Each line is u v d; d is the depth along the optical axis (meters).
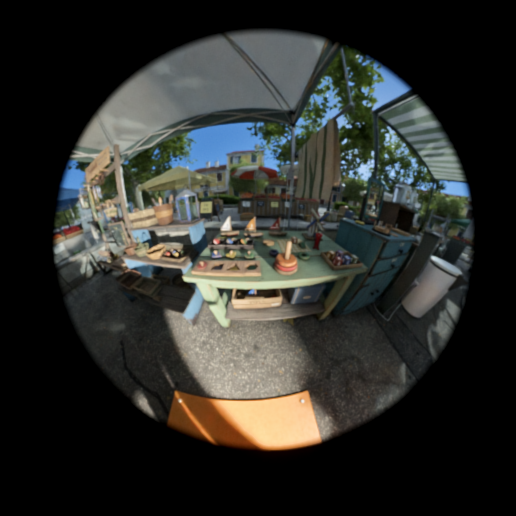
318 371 0.348
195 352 0.437
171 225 0.733
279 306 0.715
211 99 0.504
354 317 0.662
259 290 0.854
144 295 0.536
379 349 0.322
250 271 0.423
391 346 0.288
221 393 0.232
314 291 0.666
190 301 0.639
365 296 0.583
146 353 0.277
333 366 0.351
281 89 0.455
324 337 0.571
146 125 0.469
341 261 0.440
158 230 1.558
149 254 0.657
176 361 0.331
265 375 0.364
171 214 0.814
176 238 1.665
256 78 0.350
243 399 0.218
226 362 0.423
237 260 0.522
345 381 0.234
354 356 0.363
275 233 0.820
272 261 0.522
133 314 0.486
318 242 0.626
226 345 0.539
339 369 0.320
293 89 0.424
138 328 0.405
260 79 0.328
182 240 1.691
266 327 0.704
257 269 0.437
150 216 0.751
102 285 0.524
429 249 0.260
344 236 0.711
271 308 0.700
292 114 0.724
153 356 0.286
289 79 0.328
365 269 0.423
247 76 0.325
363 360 0.310
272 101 0.608
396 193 0.650
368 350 0.357
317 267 0.469
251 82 0.387
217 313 0.566
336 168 0.437
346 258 0.451
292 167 1.020
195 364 0.359
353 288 0.571
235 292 0.743
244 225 1.692
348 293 0.610
